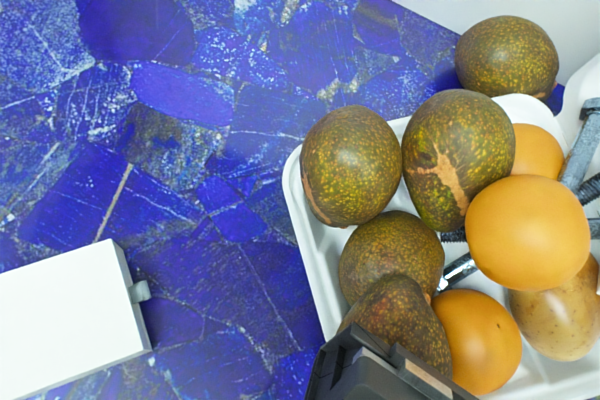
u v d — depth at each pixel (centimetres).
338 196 32.8
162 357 37.7
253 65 45.4
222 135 43.2
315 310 39.8
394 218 36.0
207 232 40.7
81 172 41.0
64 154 41.2
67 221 39.7
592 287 34.7
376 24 48.1
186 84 44.2
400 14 48.7
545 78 41.8
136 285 36.5
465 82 43.2
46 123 41.8
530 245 27.9
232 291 39.6
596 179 36.7
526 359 38.8
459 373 32.5
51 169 40.8
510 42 39.9
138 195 40.9
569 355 34.7
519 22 40.7
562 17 42.0
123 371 37.1
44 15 44.6
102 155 41.6
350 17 48.0
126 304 34.8
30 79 42.8
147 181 41.3
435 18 48.4
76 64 43.6
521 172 36.2
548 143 36.7
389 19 48.4
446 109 32.3
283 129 44.0
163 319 38.4
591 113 37.2
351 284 34.9
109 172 41.2
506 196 29.2
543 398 35.5
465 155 31.6
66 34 44.3
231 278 39.8
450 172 32.3
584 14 40.9
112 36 44.7
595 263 35.5
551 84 43.4
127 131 42.4
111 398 36.5
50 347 33.6
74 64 43.6
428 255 34.3
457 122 31.6
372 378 19.5
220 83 44.6
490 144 31.6
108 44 44.5
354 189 32.2
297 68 45.8
